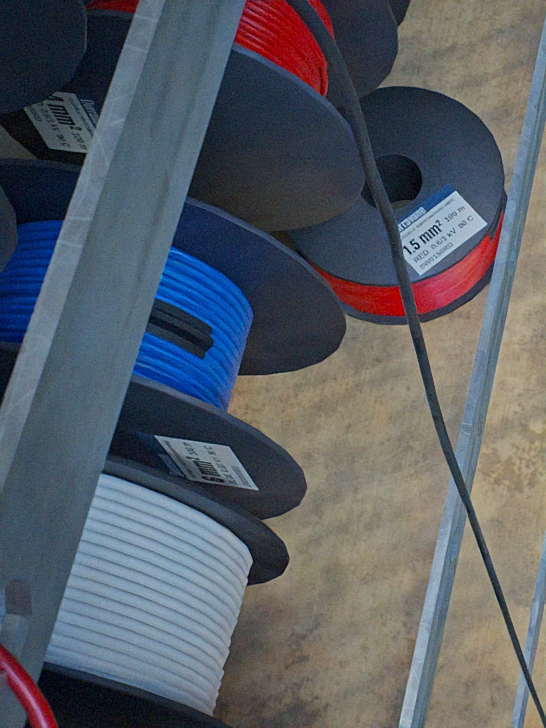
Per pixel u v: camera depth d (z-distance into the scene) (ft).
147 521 2.393
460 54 4.540
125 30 2.664
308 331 2.898
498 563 3.875
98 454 0.779
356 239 4.013
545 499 3.940
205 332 2.663
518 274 4.219
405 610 3.837
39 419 0.707
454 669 3.768
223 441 2.554
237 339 2.767
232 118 2.873
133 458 2.729
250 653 3.813
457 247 3.986
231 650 3.819
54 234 2.622
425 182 4.075
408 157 4.111
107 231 0.754
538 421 4.032
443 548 1.848
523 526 3.913
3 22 1.803
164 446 2.631
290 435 4.055
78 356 0.740
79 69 2.809
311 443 4.042
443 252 3.981
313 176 3.022
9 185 2.555
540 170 4.356
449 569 1.888
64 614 2.278
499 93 4.474
